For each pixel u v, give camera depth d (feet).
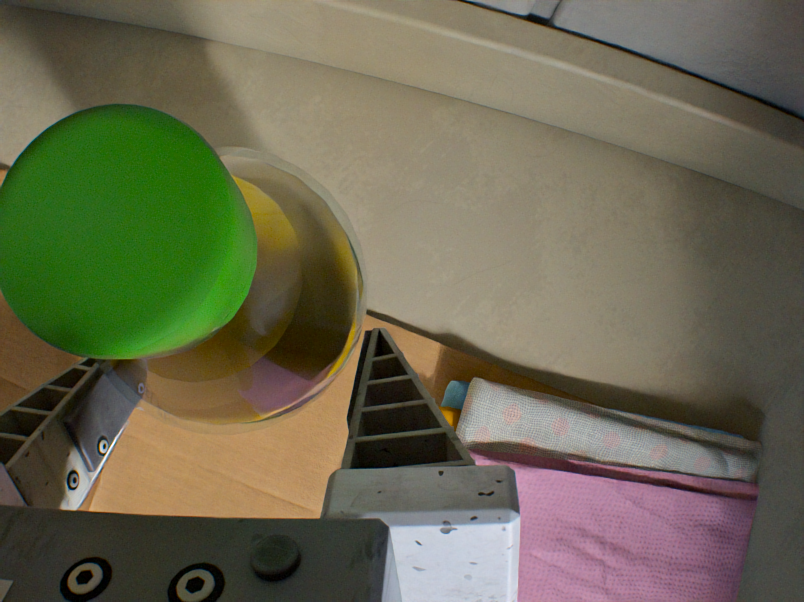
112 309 0.215
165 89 0.946
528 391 0.908
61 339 0.212
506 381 0.936
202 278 0.219
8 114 0.918
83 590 0.219
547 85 0.863
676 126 0.874
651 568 0.874
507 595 0.304
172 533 0.246
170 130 0.223
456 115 0.984
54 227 0.216
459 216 0.969
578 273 0.978
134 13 0.903
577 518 0.869
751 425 0.983
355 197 0.957
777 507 0.975
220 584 0.222
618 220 0.993
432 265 0.958
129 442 0.877
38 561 0.234
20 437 0.371
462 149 0.980
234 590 0.220
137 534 0.247
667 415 0.971
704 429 0.958
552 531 0.866
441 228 0.965
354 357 0.919
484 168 0.980
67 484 0.399
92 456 0.424
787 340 1.004
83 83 0.934
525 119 0.994
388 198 0.961
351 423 0.363
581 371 0.964
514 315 0.962
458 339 0.951
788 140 0.824
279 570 0.221
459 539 0.282
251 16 0.853
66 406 0.408
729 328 0.995
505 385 0.906
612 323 0.976
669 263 0.995
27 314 0.212
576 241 0.983
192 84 0.950
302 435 0.902
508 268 0.968
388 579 0.236
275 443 0.897
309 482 0.897
